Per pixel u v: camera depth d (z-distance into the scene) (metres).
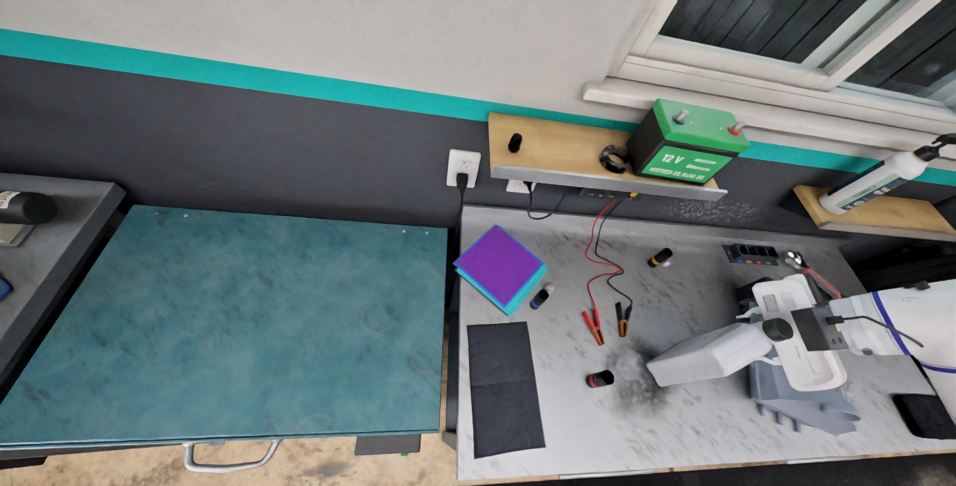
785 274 0.997
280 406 0.582
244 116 0.596
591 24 0.475
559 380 0.703
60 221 0.656
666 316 0.838
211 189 0.772
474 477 0.587
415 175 0.750
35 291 0.589
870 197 0.720
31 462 0.654
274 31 0.470
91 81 0.528
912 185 0.839
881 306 0.482
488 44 0.495
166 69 0.515
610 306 0.822
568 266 0.859
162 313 0.621
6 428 0.502
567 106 0.597
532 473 0.607
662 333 0.810
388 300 0.717
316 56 0.504
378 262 0.758
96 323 0.593
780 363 0.590
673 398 0.731
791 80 0.606
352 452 1.272
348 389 0.616
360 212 0.873
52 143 0.637
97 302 0.610
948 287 0.443
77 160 0.679
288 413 0.579
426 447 1.327
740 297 0.895
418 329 0.698
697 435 0.700
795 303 0.580
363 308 0.698
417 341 0.685
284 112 0.591
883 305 0.481
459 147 0.678
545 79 0.549
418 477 1.272
